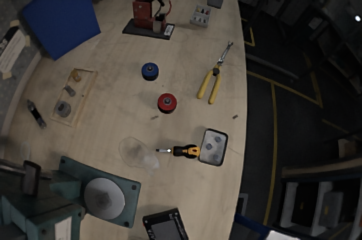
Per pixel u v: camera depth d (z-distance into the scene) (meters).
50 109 0.346
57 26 0.307
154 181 0.331
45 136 0.319
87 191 0.269
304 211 0.887
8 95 0.261
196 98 0.416
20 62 0.283
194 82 0.433
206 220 0.311
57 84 0.375
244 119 0.415
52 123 0.335
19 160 0.273
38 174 0.102
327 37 1.997
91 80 0.374
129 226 0.267
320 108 1.704
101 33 0.462
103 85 0.394
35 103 0.342
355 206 0.502
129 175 0.328
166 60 0.448
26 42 0.278
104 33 0.463
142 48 0.454
